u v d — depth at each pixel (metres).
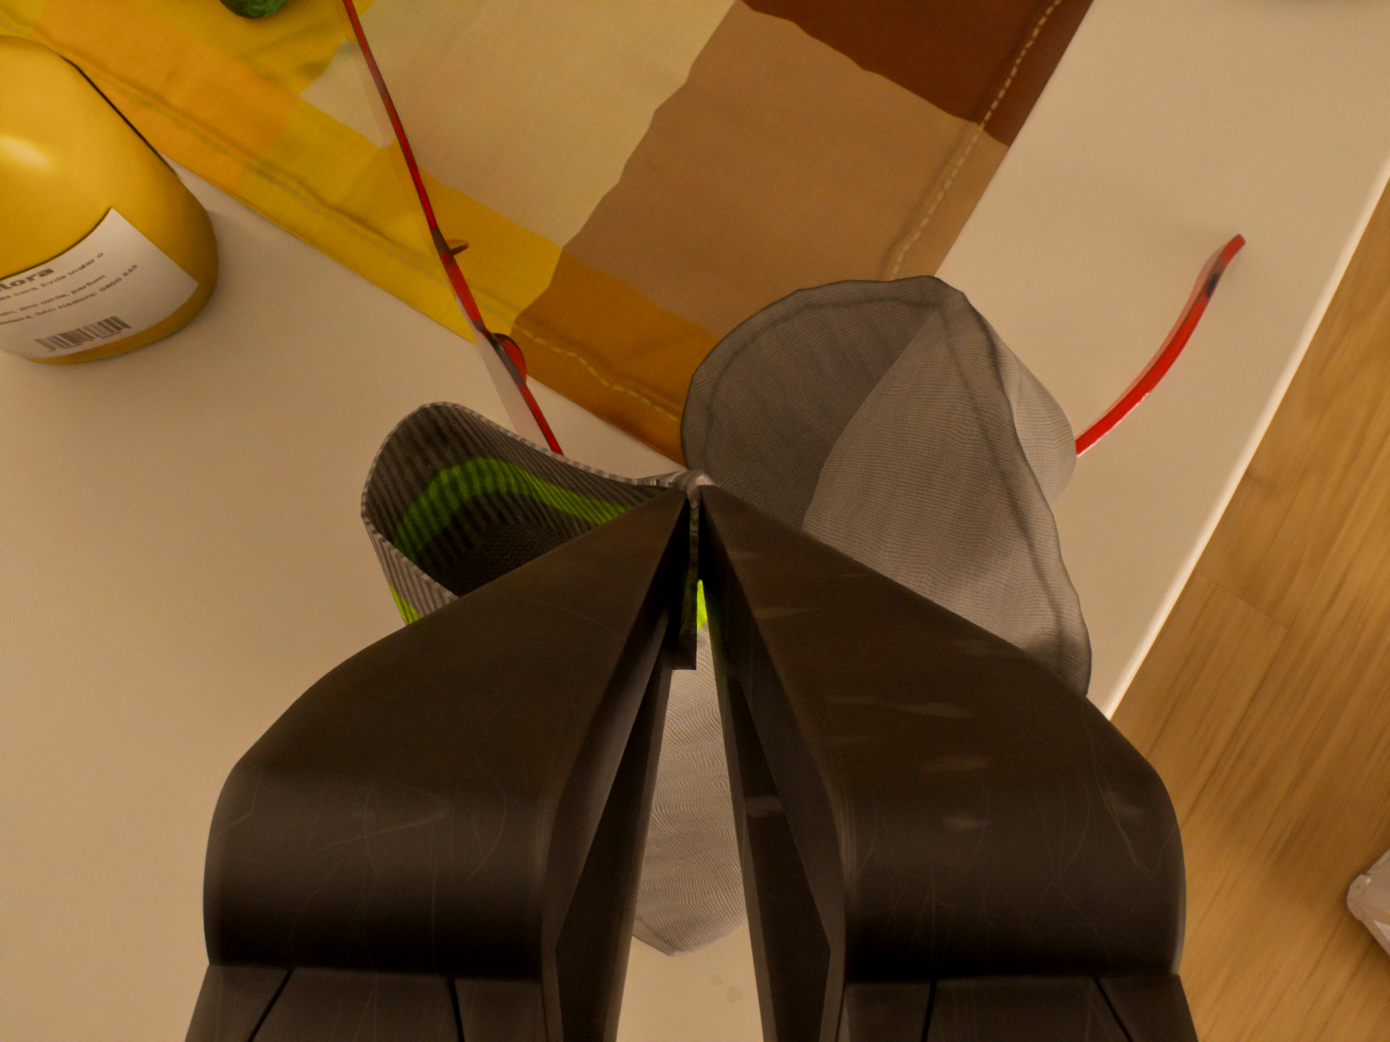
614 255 0.253
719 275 0.253
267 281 0.255
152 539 0.250
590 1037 0.102
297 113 0.258
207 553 0.250
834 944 0.074
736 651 0.116
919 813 0.072
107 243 0.204
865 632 0.098
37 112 0.178
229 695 0.247
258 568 0.250
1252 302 0.251
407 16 0.259
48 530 0.251
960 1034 0.069
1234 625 0.977
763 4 0.258
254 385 0.253
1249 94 0.256
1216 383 0.250
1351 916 0.953
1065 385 0.250
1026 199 0.254
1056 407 0.214
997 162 0.254
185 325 0.255
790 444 0.247
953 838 0.071
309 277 0.255
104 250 0.205
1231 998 0.949
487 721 0.083
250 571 0.249
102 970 0.242
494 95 0.257
